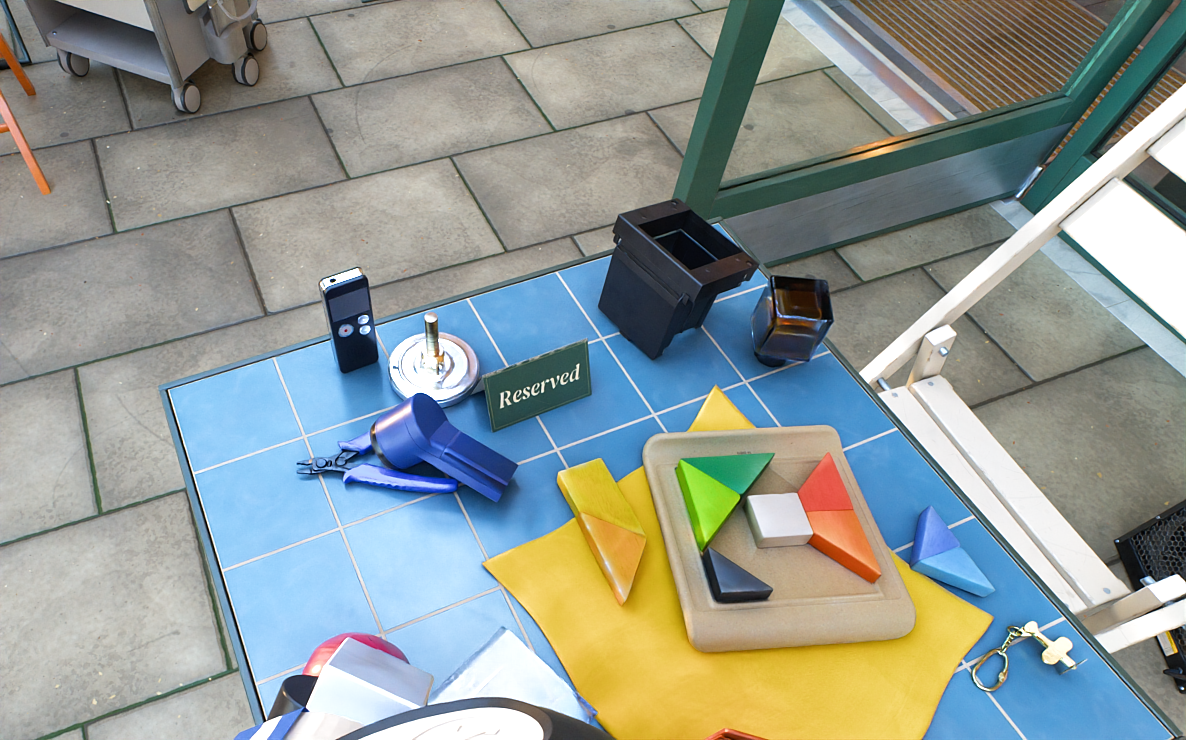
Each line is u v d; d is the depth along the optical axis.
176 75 1.901
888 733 0.508
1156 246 0.766
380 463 0.611
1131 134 0.770
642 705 0.515
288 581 0.557
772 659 0.534
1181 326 0.754
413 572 0.563
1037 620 0.554
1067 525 0.889
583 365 0.630
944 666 0.532
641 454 0.620
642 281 0.629
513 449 0.620
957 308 0.922
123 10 1.800
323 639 0.536
